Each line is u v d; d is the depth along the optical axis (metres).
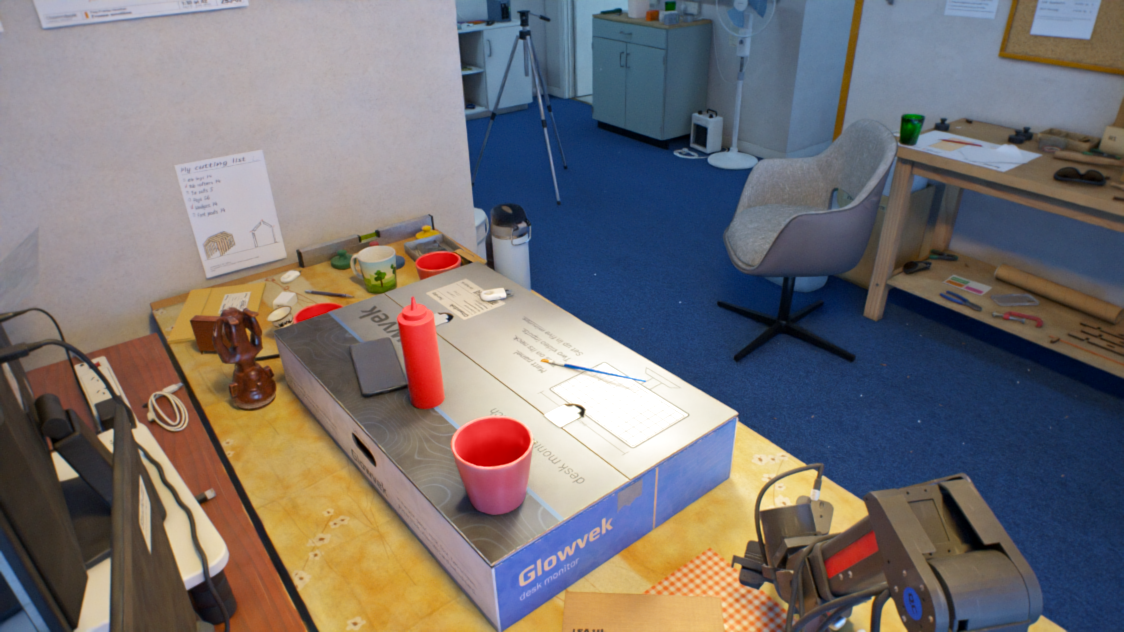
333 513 1.157
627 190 4.549
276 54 1.768
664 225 4.055
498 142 5.506
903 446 2.402
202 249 1.845
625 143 5.418
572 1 6.293
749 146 5.115
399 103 2.009
